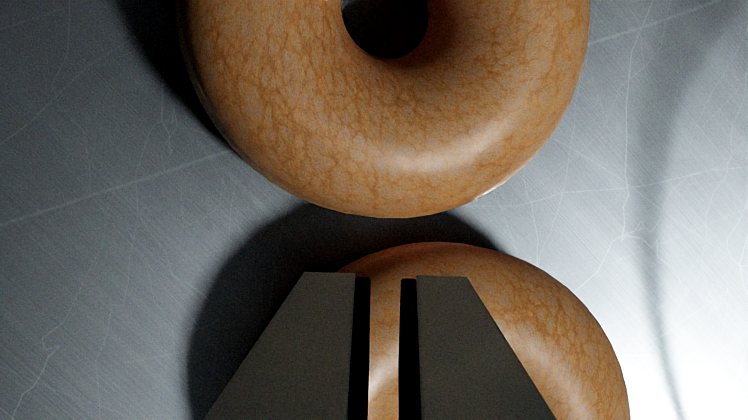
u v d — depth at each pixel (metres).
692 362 0.357
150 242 0.310
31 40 0.295
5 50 0.294
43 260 0.304
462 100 0.284
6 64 0.294
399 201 0.289
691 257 0.351
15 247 0.302
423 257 0.296
